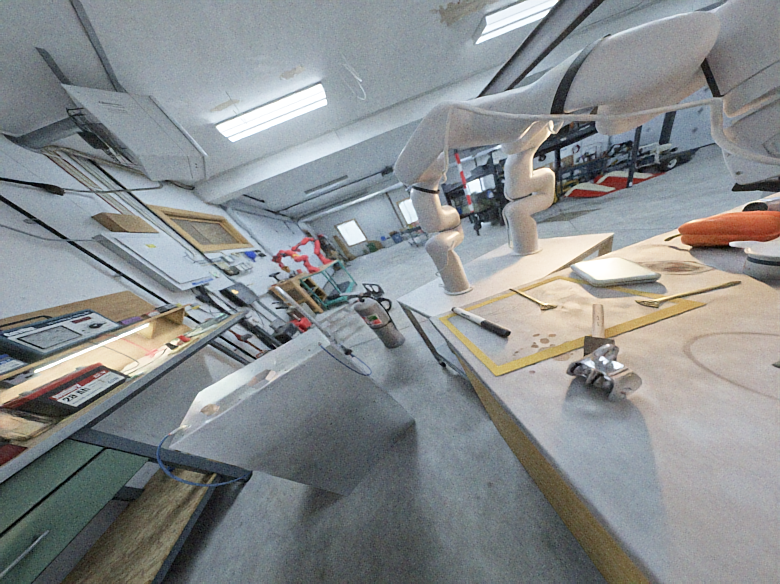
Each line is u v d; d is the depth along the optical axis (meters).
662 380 0.179
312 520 0.718
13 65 0.993
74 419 0.613
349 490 0.752
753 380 0.158
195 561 0.727
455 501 0.635
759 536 0.102
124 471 0.652
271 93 1.695
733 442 0.133
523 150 0.587
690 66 0.182
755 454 0.126
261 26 1.211
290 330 2.054
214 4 1.043
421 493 0.682
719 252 0.305
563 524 0.524
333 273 7.163
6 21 0.860
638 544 0.112
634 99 0.208
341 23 1.359
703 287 0.256
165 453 0.758
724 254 0.298
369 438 0.769
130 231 1.491
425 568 0.536
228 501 0.887
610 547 0.190
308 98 1.811
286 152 2.578
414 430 0.892
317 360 0.582
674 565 0.103
